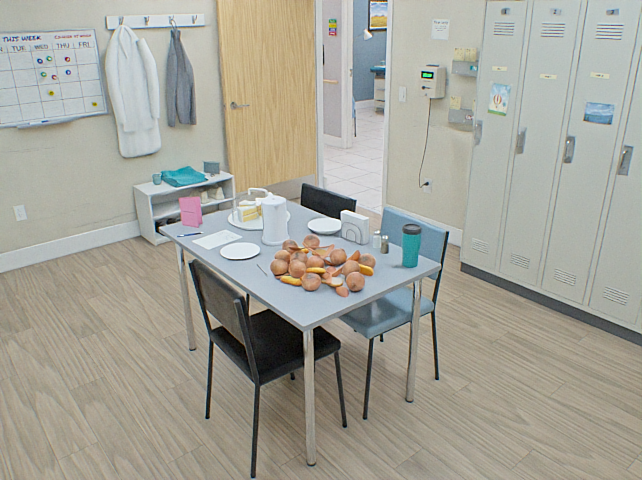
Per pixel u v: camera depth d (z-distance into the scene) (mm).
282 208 2425
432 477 2140
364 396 2426
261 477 2154
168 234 2623
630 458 2203
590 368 2770
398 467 2191
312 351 1984
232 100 4570
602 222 2911
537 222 3226
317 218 2792
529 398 2566
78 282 3753
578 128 2879
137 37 3993
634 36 2543
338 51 6842
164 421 2459
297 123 5091
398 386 2669
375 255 2362
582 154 2900
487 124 3318
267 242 2473
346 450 2282
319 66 5124
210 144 4725
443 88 3933
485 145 3370
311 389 2046
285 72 4830
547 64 2918
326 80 7058
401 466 2196
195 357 2918
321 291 2066
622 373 2725
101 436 2372
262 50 4609
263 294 2051
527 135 3126
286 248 2335
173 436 2370
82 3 3733
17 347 3020
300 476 2156
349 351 2951
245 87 4612
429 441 2322
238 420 2461
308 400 2065
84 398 2611
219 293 1993
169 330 3170
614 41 2620
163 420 2465
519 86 3082
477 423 2418
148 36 4097
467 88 3800
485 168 3415
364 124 8802
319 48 5060
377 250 2410
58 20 3670
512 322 3195
